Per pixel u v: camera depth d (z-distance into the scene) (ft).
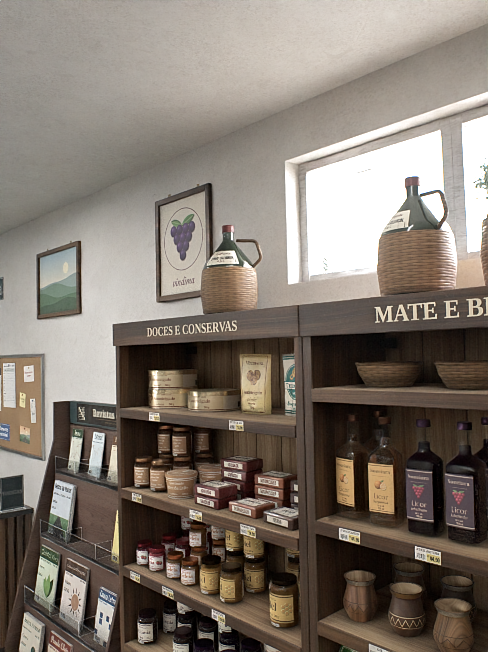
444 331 5.297
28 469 12.088
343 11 4.919
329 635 4.765
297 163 7.008
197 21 5.026
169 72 5.936
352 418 4.978
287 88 6.363
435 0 4.775
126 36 5.234
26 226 12.337
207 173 7.955
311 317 4.929
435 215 4.747
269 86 6.306
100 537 8.998
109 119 7.082
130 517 7.213
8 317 12.975
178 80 6.117
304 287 6.658
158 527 7.490
